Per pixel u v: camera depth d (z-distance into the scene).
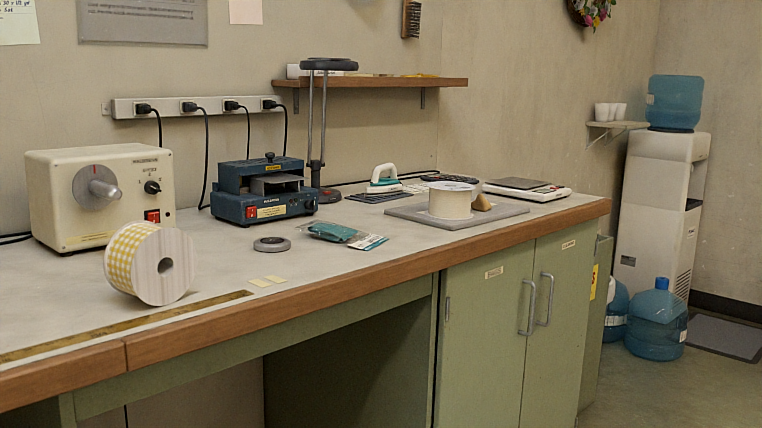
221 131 1.517
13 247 1.137
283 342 1.003
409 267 1.133
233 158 1.555
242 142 1.566
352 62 1.403
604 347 2.895
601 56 2.916
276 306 0.925
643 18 3.187
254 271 1.041
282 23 1.588
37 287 0.937
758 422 2.264
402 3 1.885
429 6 1.973
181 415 1.578
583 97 2.855
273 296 0.930
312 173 1.597
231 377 1.672
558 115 2.716
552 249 1.567
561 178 2.836
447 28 2.080
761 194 3.105
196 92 1.450
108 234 1.129
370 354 1.424
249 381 1.719
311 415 1.622
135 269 0.833
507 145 2.465
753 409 2.355
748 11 3.020
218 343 0.912
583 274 1.727
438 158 2.166
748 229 3.171
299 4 1.615
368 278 1.059
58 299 0.892
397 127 1.966
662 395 2.460
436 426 1.343
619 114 2.986
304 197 1.411
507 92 2.401
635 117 3.323
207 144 1.371
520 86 2.459
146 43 1.343
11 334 0.771
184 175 1.466
